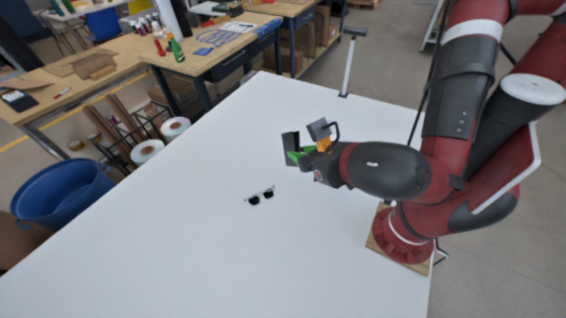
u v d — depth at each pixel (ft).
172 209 3.053
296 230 2.790
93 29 9.635
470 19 1.302
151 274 2.511
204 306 2.288
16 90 5.171
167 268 2.547
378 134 3.901
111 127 5.437
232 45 5.712
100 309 2.306
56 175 4.483
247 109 4.533
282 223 2.859
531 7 1.306
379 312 2.202
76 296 2.394
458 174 1.259
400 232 2.303
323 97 4.722
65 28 11.549
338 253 2.588
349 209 2.957
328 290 2.343
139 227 2.895
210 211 3.012
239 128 4.144
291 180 3.307
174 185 3.323
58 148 5.308
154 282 2.455
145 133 7.126
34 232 4.541
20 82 5.353
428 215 1.929
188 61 5.181
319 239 2.705
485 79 1.260
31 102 4.771
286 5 7.900
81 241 2.799
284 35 10.079
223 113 4.471
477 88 1.256
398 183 1.020
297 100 4.682
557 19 1.322
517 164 1.129
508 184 1.170
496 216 1.620
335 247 2.635
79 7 10.720
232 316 2.223
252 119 4.309
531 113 1.157
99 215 3.033
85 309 2.312
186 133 4.103
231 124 4.230
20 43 7.444
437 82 1.383
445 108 1.313
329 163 1.305
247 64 8.981
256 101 4.712
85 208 4.009
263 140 3.904
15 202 3.901
